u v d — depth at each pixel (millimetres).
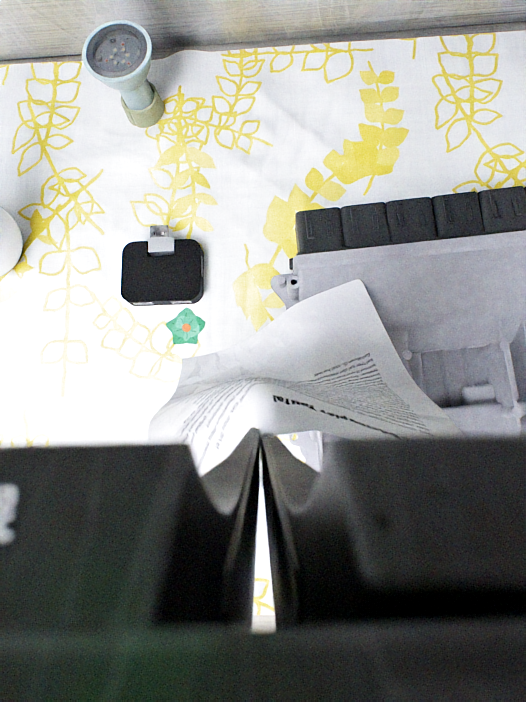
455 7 349
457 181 342
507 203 292
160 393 329
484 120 349
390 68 363
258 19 356
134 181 361
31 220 358
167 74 376
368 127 355
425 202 296
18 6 341
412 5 347
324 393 171
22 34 366
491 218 291
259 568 303
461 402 304
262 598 300
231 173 357
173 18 354
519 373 292
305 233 299
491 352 293
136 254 335
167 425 206
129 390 331
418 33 368
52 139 374
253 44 377
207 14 351
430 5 347
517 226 289
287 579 61
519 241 285
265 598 300
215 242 347
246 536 76
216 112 367
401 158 349
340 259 291
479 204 297
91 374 336
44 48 380
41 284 350
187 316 338
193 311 338
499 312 281
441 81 358
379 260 292
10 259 334
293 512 58
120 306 343
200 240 348
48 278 351
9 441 331
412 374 303
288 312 296
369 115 357
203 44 379
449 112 353
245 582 77
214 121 366
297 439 308
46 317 346
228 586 51
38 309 347
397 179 346
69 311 346
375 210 298
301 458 314
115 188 361
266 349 307
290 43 375
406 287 287
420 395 216
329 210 299
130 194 360
